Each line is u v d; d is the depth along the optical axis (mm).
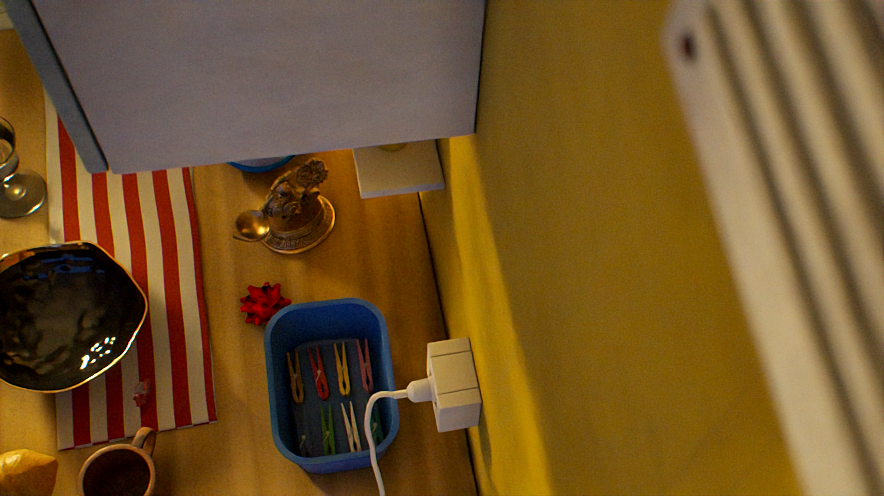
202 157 868
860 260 177
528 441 905
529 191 735
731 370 404
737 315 390
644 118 461
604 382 606
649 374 514
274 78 801
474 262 1065
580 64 551
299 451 1336
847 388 198
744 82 224
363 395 1379
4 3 678
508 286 883
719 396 422
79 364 1325
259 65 784
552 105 627
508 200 821
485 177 914
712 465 443
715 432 433
